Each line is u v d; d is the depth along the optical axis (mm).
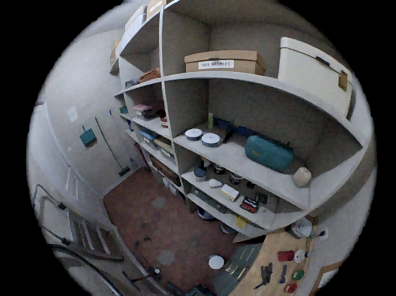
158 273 760
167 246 1100
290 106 374
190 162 854
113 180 1693
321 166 260
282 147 337
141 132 1021
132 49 434
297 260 280
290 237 459
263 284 237
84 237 356
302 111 339
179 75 306
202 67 308
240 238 938
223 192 646
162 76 352
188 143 544
